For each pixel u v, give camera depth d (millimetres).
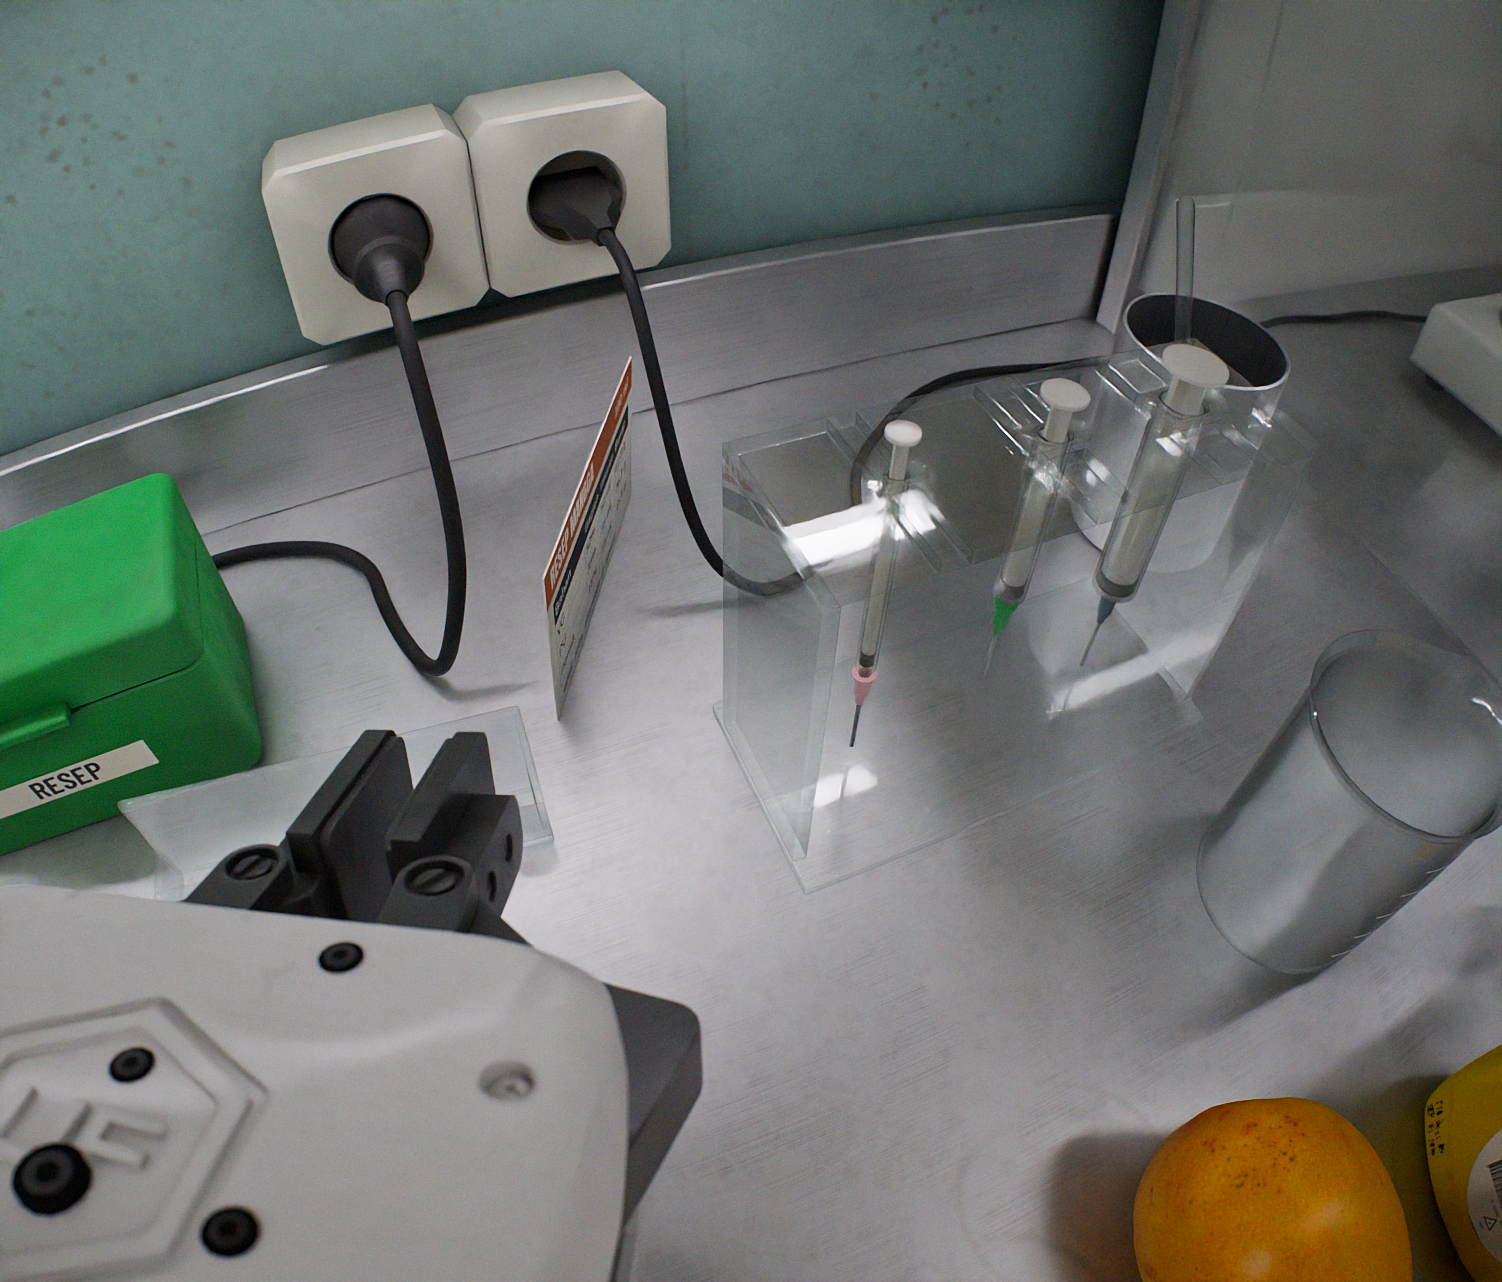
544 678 366
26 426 365
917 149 440
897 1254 227
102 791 309
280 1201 70
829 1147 249
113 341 358
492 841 161
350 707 357
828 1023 275
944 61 408
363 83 328
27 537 303
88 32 268
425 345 405
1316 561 401
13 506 370
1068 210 490
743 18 363
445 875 143
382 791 171
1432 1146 219
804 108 405
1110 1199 232
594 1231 79
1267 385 357
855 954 290
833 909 300
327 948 102
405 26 318
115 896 110
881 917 298
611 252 325
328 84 323
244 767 333
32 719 270
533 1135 80
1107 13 411
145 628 274
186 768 320
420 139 319
